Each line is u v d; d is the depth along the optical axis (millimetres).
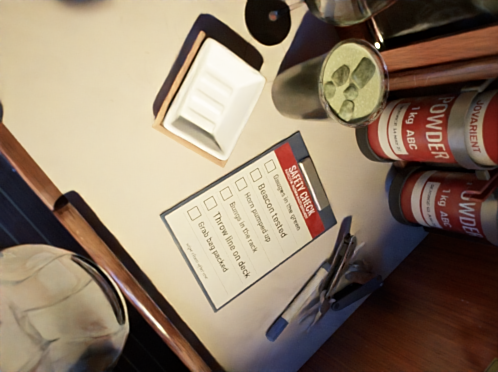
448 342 577
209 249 566
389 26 626
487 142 468
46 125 464
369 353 626
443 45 510
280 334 641
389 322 654
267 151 590
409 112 557
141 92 506
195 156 547
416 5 646
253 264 600
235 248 584
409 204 649
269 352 635
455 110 492
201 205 553
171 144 530
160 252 539
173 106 474
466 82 555
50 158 469
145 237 528
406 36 644
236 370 612
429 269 701
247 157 581
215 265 572
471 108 483
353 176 672
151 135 518
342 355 648
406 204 654
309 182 621
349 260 644
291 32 591
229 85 532
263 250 605
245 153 579
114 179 503
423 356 579
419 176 651
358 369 614
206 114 523
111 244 510
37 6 447
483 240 653
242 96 531
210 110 524
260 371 631
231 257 582
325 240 660
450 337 581
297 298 637
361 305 712
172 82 522
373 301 706
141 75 504
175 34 517
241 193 579
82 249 1362
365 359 621
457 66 500
